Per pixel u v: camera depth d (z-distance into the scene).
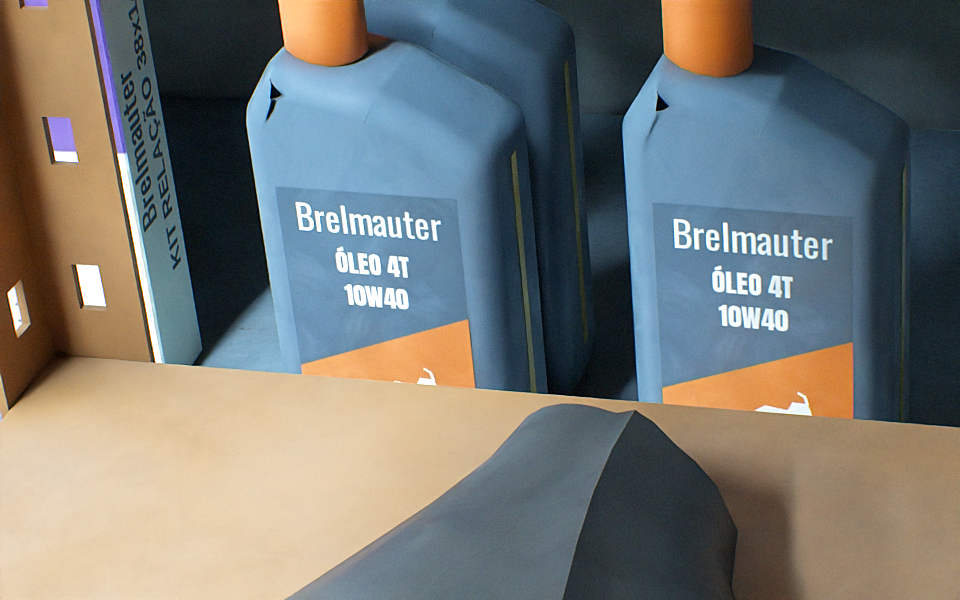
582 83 1.308
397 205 0.894
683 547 0.558
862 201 0.840
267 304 1.139
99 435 0.669
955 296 1.088
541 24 0.972
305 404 0.674
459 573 0.540
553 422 0.608
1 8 0.653
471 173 0.879
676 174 0.859
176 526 0.625
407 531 0.570
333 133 0.887
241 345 1.106
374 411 0.667
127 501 0.637
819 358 0.879
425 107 0.884
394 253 0.906
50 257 0.694
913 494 0.608
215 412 0.674
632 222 0.879
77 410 0.682
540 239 0.987
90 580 0.606
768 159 0.843
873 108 0.868
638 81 1.297
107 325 0.702
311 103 0.884
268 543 0.614
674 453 0.594
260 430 0.664
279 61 0.890
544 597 0.520
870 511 0.603
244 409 0.675
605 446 0.585
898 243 0.867
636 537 0.552
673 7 0.843
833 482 0.616
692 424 0.647
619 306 1.107
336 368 0.944
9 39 0.658
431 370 0.929
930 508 0.602
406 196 0.891
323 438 0.657
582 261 1.028
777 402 0.895
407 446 0.650
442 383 0.931
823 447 0.631
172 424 0.671
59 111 0.666
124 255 0.686
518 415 0.659
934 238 1.139
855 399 0.884
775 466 0.625
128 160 1.006
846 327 0.868
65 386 0.695
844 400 0.885
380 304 0.921
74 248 0.690
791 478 0.619
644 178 0.865
